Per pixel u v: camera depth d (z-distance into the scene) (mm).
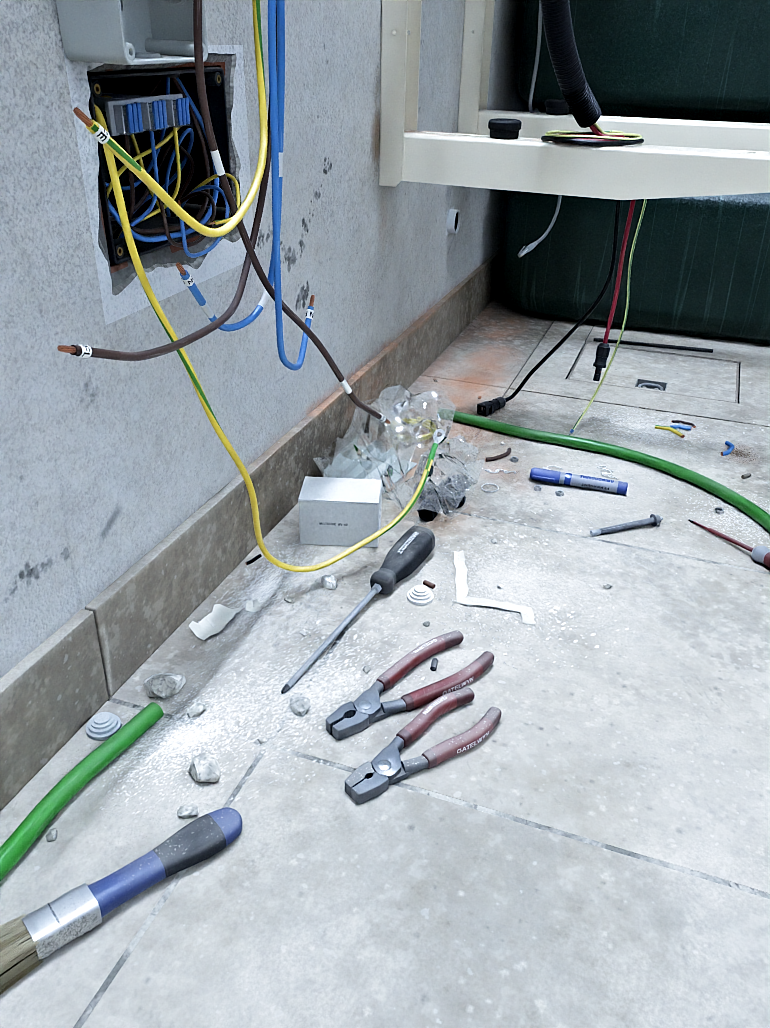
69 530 695
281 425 1035
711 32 1472
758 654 855
